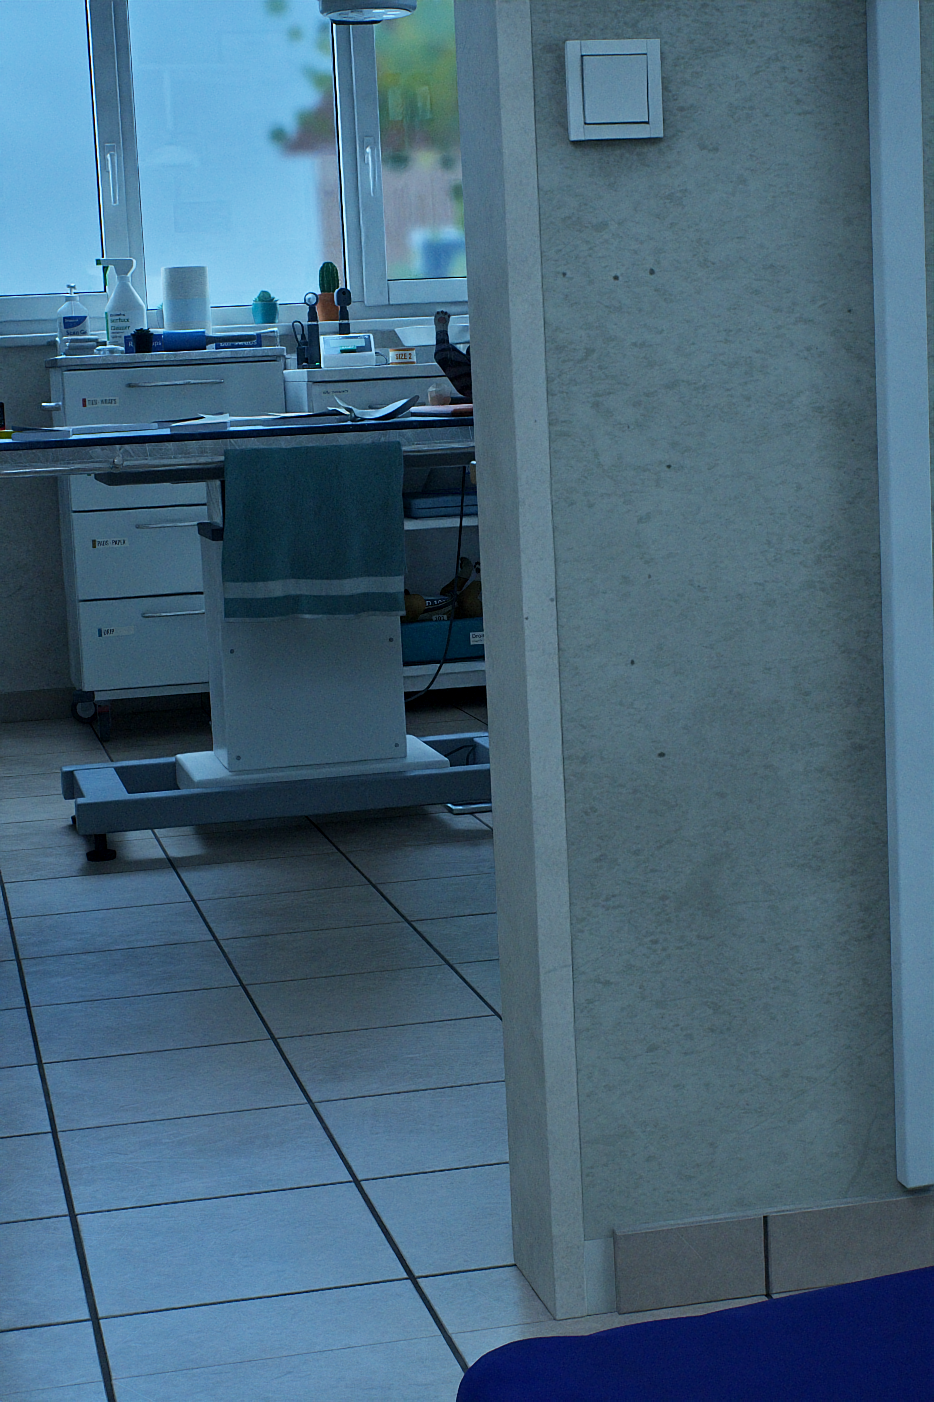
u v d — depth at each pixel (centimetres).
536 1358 96.0
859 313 218.8
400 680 467.2
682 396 216.1
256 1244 246.9
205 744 583.6
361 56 645.2
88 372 580.0
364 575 438.0
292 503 433.6
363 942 374.5
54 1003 346.8
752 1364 94.3
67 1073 311.4
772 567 219.8
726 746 220.9
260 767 463.2
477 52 215.5
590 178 212.0
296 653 462.1
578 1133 221.8
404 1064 308.0
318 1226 251.3
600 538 216.0
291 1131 283.1
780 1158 226.8
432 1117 285.8
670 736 219.6
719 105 213.7
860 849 224.9
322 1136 280.7
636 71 210.5
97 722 629.9
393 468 436.0
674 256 214.4
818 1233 227.5
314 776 460.1
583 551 215.8
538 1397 93.3
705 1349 95.9
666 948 221.9
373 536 437.3
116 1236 251.2
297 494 433.2
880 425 219.3
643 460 216.0
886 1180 229.5
